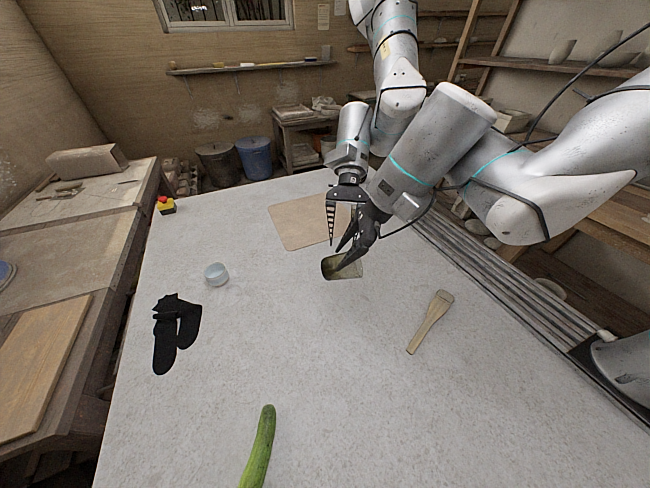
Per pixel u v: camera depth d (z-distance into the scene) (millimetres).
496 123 1521
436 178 349
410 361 587
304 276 804
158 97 2432
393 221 1025
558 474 432
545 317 636
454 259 808
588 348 557
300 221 1037
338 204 1133
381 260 851
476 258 794
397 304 711
